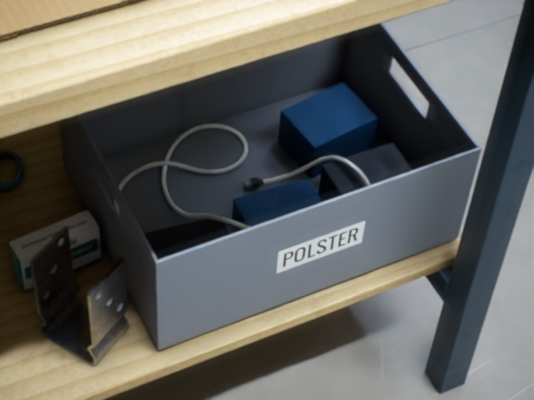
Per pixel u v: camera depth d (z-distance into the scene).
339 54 1.690
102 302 1.360
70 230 1.473
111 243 1.491
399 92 1.585
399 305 1.779
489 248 1.455
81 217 1.486
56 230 1.472
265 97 1.684
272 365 1.705
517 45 1.247
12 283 1.500
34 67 0.909
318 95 1.630
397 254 1.534
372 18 1.001
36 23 0.927
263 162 1.632
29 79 0.901
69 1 0.944
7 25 0.924
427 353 1.731
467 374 1.713
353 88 1.706
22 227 1.554
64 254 1.405
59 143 1.645
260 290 1.450
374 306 1.776
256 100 1.680
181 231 1.501
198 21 0.949
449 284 1.555
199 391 1.673
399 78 2.070
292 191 1.537
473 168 1.471
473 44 2.131
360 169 1.553
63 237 1.384
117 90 0.928
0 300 1.483
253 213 1.512
